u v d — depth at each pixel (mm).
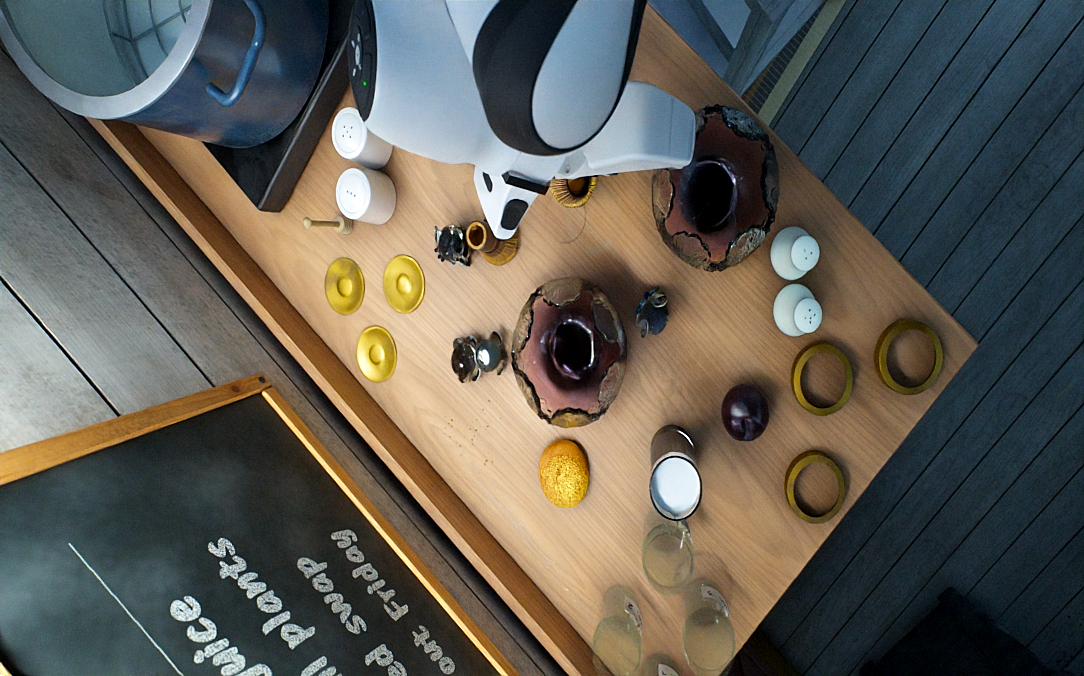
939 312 719
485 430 851
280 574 563
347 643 565
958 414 1548
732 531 794
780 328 733
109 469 508
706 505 798
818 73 1540
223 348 746
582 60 319
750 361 769
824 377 752
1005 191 1480
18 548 419
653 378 796
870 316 735
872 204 1543
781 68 1552
